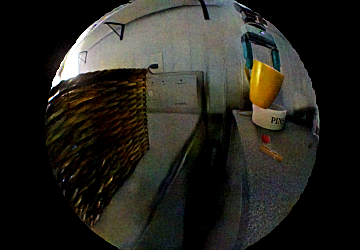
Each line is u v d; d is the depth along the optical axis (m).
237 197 0.207
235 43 0.428
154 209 0.139
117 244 0.053
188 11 0.399
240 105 0.544
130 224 0.101
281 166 0.174
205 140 0.668
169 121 0.433
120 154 0.162
